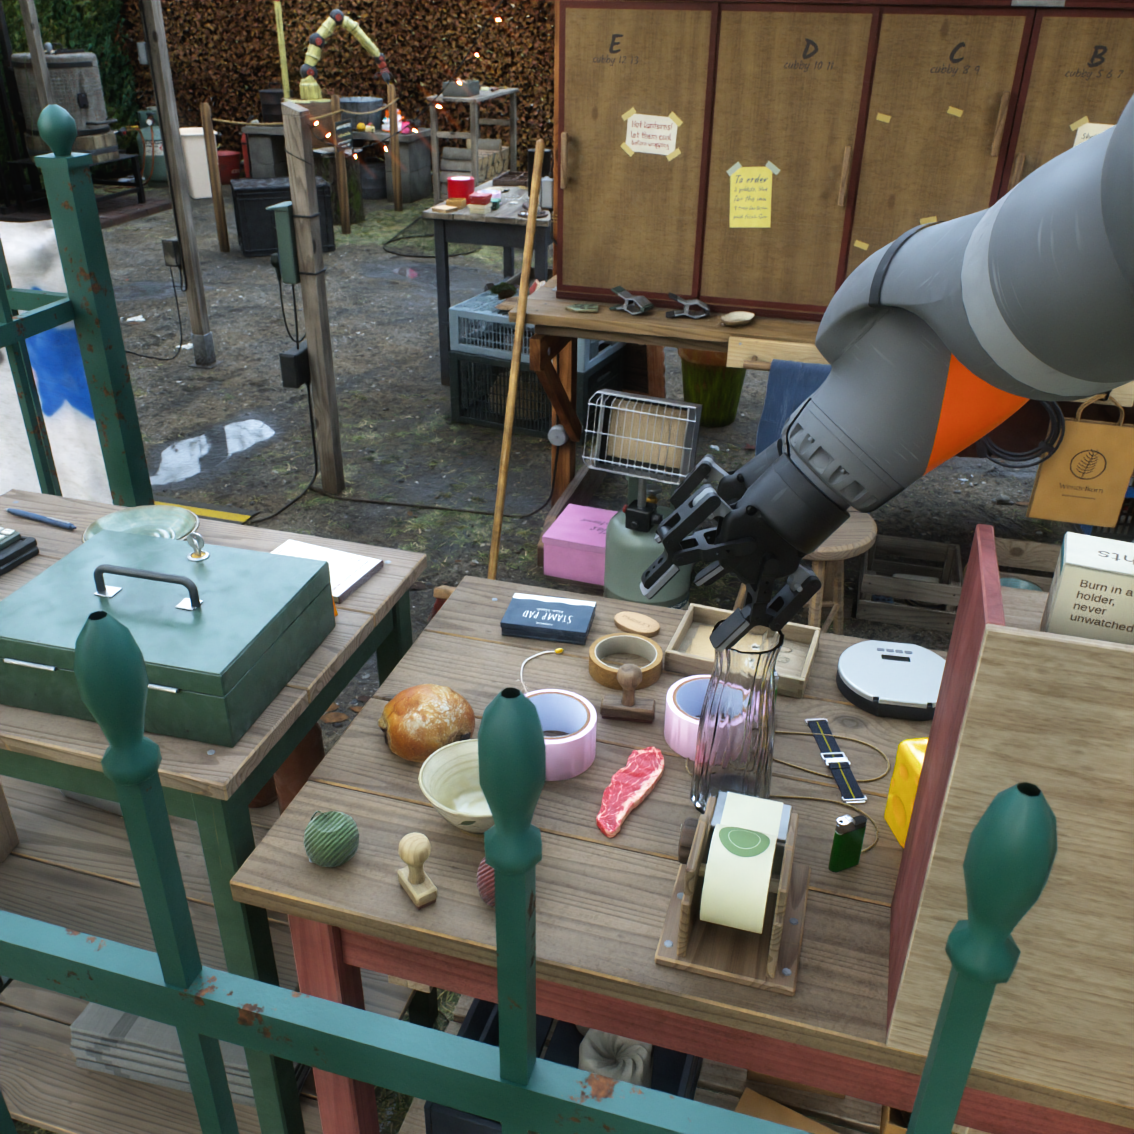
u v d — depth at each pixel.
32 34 6.368
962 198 2.597
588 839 1.052
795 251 2.759
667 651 1.297
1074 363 0.598
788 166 2.670
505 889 0.457
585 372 4.044
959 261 0.652
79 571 1.201
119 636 0.462
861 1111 1.471
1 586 1.351
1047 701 0.669
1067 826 0.707
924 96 2.520
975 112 2.506
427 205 8.542
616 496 3.776
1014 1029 0.802
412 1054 0.531
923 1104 0.445
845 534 2.521
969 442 0.811
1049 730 0.678
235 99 9.335
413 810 1.084
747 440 4.252
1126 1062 0.786
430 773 1.060
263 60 9.418
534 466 4.001
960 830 0.733
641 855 1.032
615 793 1.094
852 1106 1.478
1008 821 0.367
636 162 2.763
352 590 1.345
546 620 1.371
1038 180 0.594
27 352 1.870
